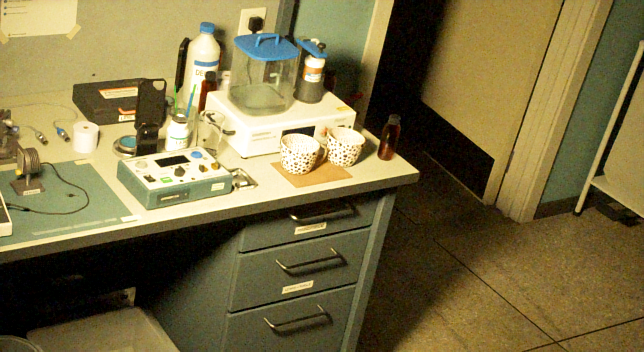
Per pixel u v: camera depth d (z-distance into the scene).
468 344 3.749
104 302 3.232
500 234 4.400
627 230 4.560
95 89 2.925
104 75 3.049
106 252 3.463
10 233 2.369
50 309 3.133
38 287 3.198
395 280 4.020
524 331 3.858
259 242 2.810
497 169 4.471
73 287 3.193
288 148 2.727
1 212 2.373
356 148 2.800
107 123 2.867
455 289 4.023
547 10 4.116
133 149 2.725
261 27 3.224
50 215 2.468
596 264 4.302
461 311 3.909
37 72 2.937
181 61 3.079
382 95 5.149
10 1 2.785
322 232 2.912
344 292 3.100
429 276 4.073
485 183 4.545
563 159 4.422
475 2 4.477
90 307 3.212
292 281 2.960
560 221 4.552
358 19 3.464
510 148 4.433
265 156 2.840
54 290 3.196
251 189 2.686
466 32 4.548
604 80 4.269
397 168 2.878
